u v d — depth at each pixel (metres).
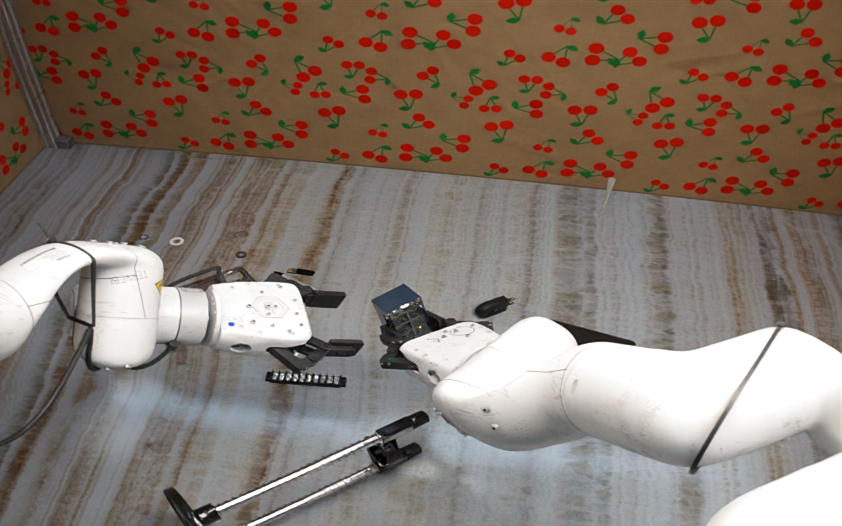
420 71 1.368
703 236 1.439
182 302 0.820
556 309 1.286
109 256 0.682
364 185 1.527
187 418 1.099
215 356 1.189
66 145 1.593
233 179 1.532
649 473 1.050
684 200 1.521
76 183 1.514
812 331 1.260
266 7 1.296
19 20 1.369
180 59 1.409
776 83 1.280
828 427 0.470
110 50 1.408
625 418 0.475
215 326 0.833
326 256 1.369
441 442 1.083
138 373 1.158
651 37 1.247
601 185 1.530
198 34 1.358
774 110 1.326
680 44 1.249
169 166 1.562
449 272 1.346
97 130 1.583
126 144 1.607
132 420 1.092
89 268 0.715
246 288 0.888
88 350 0.702
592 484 1.035
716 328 1.261
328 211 1.463
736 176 1.462
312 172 1.555
